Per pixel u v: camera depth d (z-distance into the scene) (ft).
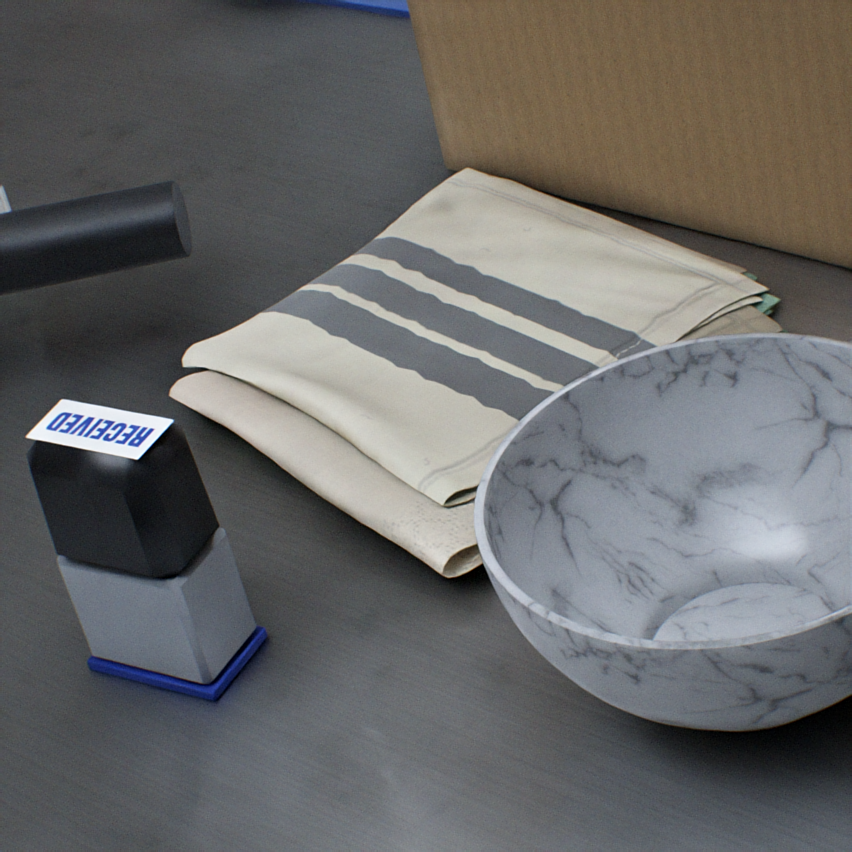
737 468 2.292
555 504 2.243
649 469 2.291
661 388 2.277
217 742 2.269
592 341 2.593
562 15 2.731
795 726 2.133
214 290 2.915
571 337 2.607
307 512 2.526
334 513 2.515
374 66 3.298
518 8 2.771
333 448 2.514
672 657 1.935
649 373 2.267
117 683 2.366
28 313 2.960
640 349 2.569
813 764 2.092
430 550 2.347
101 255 2.841
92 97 3.397
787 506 2.275
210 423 2.691
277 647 2.362
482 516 2.113
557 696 2.227
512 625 2.318
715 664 1.932
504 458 2.183
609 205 2.872
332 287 2.792
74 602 2.334
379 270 2.795
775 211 2.697
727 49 2.600
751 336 2.248
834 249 2.673
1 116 3.408
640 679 1.970
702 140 2.706
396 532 2.383
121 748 2.288
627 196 2.841
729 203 2.737
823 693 1.989
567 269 2.715
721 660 1.928
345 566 2.441
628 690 1.993
